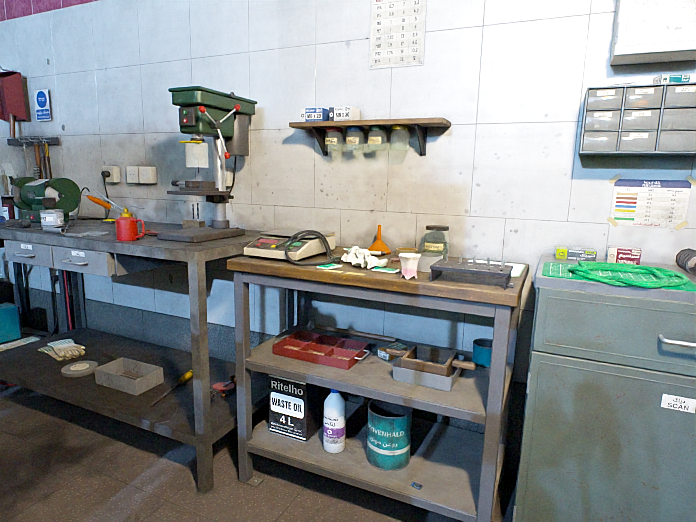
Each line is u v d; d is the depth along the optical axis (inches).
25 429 80.07
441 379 55.47
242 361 64.07
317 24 71.85
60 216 80.26
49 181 83.52
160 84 87.15
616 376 45.57
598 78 57.28
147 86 88.59
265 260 61.83
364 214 73.72
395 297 52.71
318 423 69.81
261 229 82.68
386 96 69.08
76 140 99.61
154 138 89.98
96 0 90.62
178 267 92.83
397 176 70.38
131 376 82.33
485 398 54.03
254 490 66.06
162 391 77.20
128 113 91.84
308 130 75.50
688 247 56.16
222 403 73.65
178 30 83.35
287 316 80.85
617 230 59.11
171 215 91.34
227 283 88.06
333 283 55.87
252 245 63.52
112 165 96.12
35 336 108.97
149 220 94.14
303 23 72.82
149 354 92.86
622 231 58.89
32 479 67.09
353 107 67.84
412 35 65.89
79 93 96.87
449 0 63.15
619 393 45.70
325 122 68.40
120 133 93.66
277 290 83.36
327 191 75.85
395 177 70.54
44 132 103.71
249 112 74.38
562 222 61.69
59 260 70.26
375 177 71.91
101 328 105.82
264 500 64.07
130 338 101.62
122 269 67.85
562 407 48.25
